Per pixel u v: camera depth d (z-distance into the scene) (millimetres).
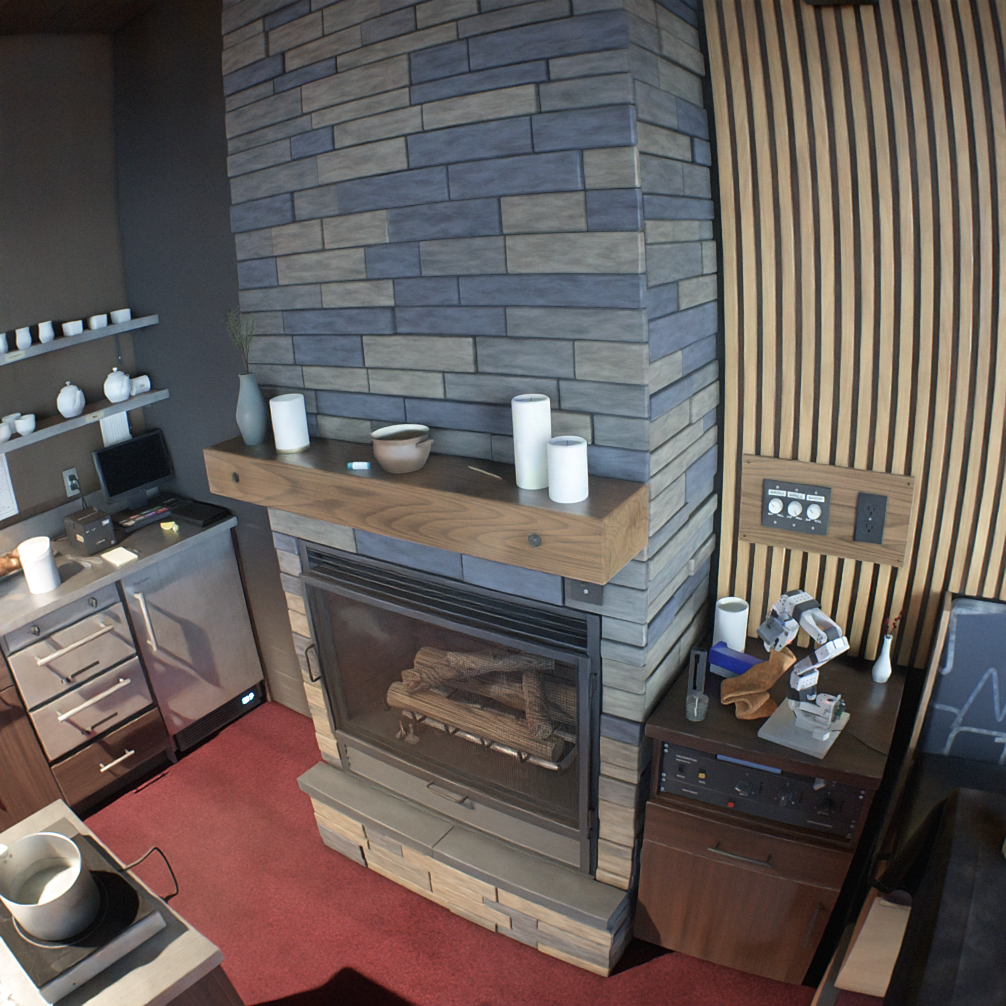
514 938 1931
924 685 1495
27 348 2361
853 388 1471
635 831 1654
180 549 2698
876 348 1415
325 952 1889
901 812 1316
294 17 1467
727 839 1516
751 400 1603
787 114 1353
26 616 2145
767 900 1501
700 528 1689
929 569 1474
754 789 1479
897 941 1158
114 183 2786
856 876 1807
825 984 1294
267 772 2737
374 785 2194
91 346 2857
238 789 2631
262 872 2212
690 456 1549
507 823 1881
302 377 1794
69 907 897
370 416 1692
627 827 1644
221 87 2268
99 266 2817
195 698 2843
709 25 1357
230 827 2421
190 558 2773
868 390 1440
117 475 2865
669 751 1579
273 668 3133
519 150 1281
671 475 1459
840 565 1603
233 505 2909
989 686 1363
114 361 2970
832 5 1191
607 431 1372
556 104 1216
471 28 1242
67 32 2358
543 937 1849
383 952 1897
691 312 1461
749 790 1467
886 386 1414
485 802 1896
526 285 1362
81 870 951
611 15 1092
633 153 1172
